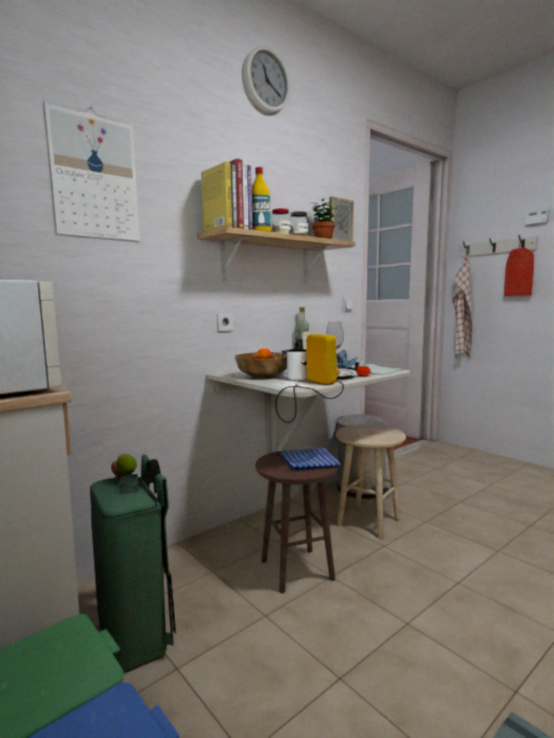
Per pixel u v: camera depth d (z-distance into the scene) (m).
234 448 2.179
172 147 1.813
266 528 1.824
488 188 2.972
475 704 1.213
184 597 1.651
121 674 0.886
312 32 2.211
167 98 1.779
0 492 1.009
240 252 2.077
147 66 1.717
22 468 1.032
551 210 2.713
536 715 1.183
